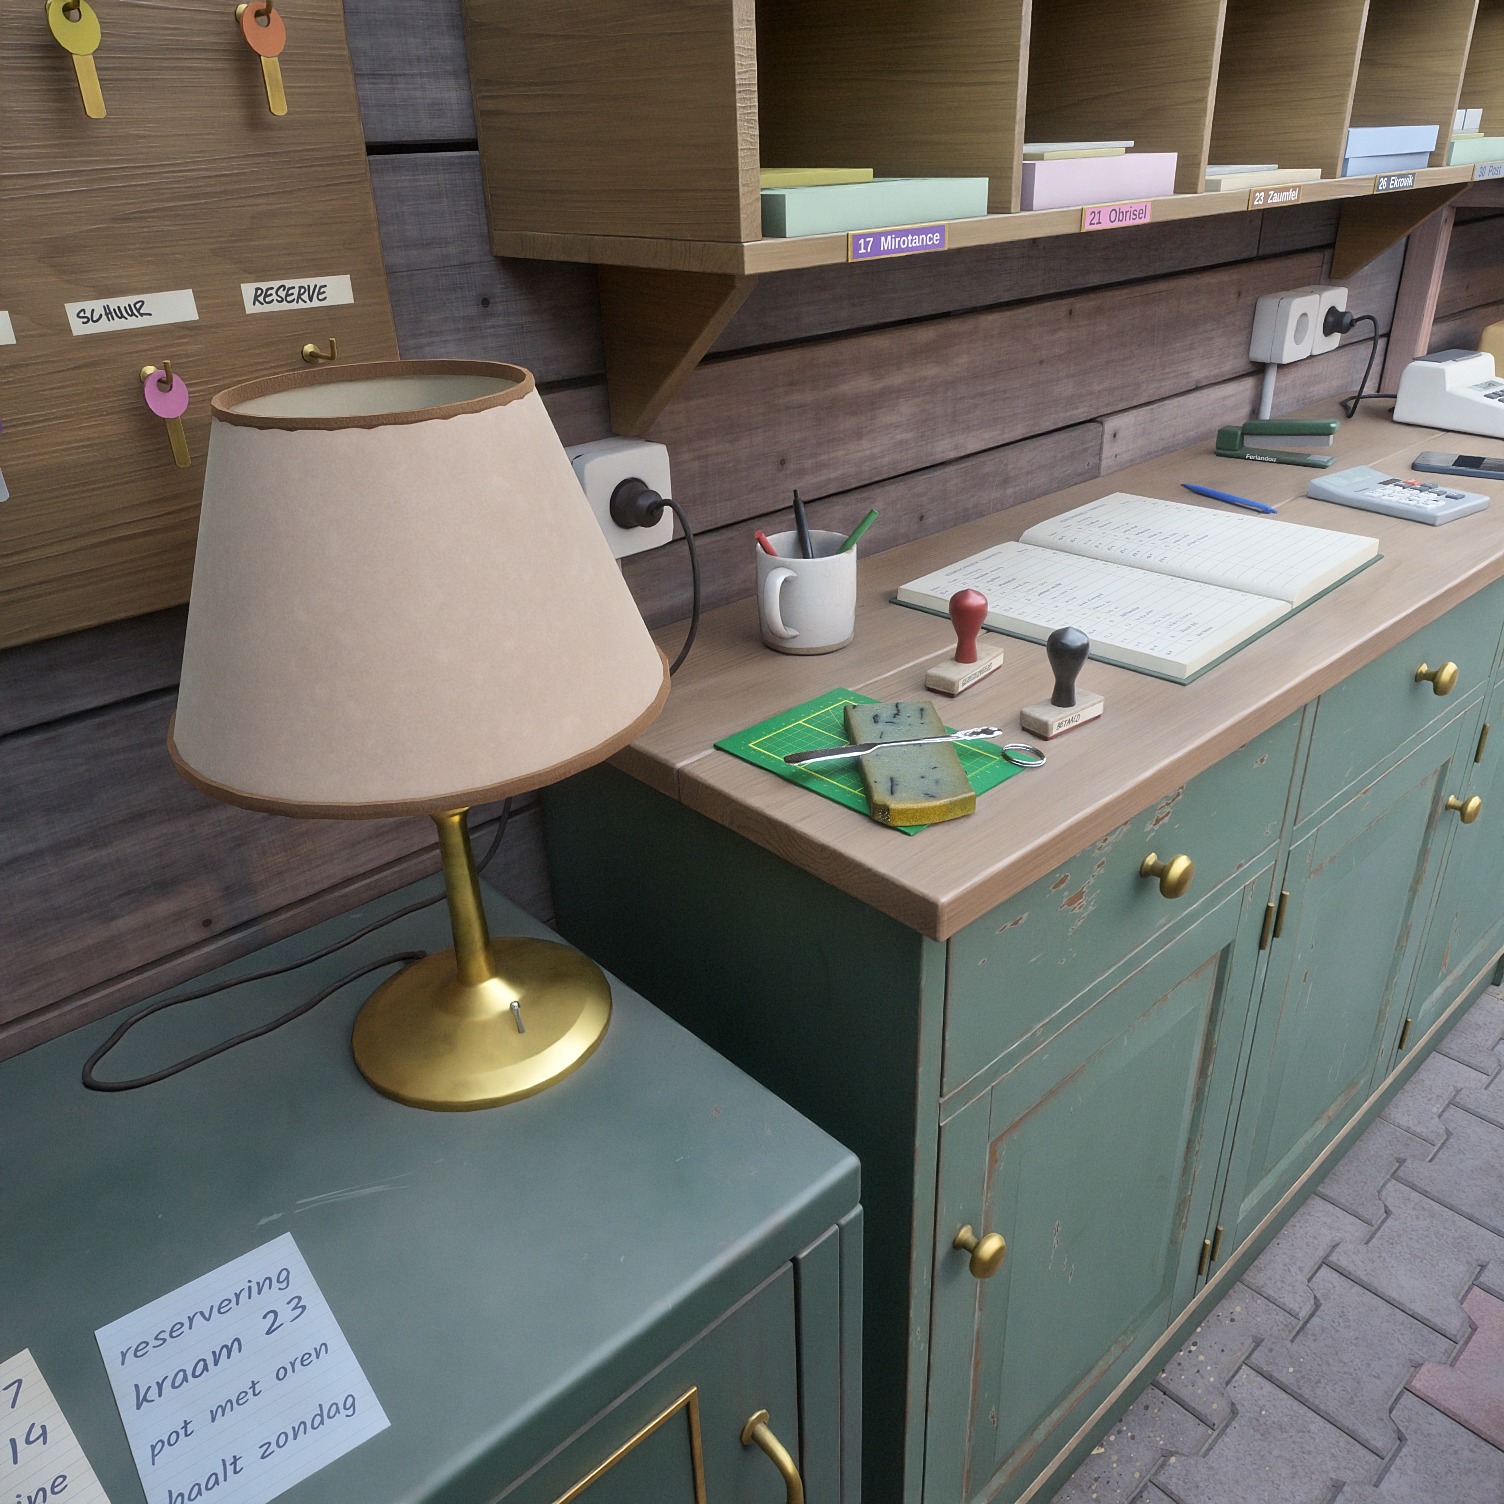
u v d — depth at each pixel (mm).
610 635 643
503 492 590
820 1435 766
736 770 822
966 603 904
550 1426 573
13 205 643
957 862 710
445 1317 608
